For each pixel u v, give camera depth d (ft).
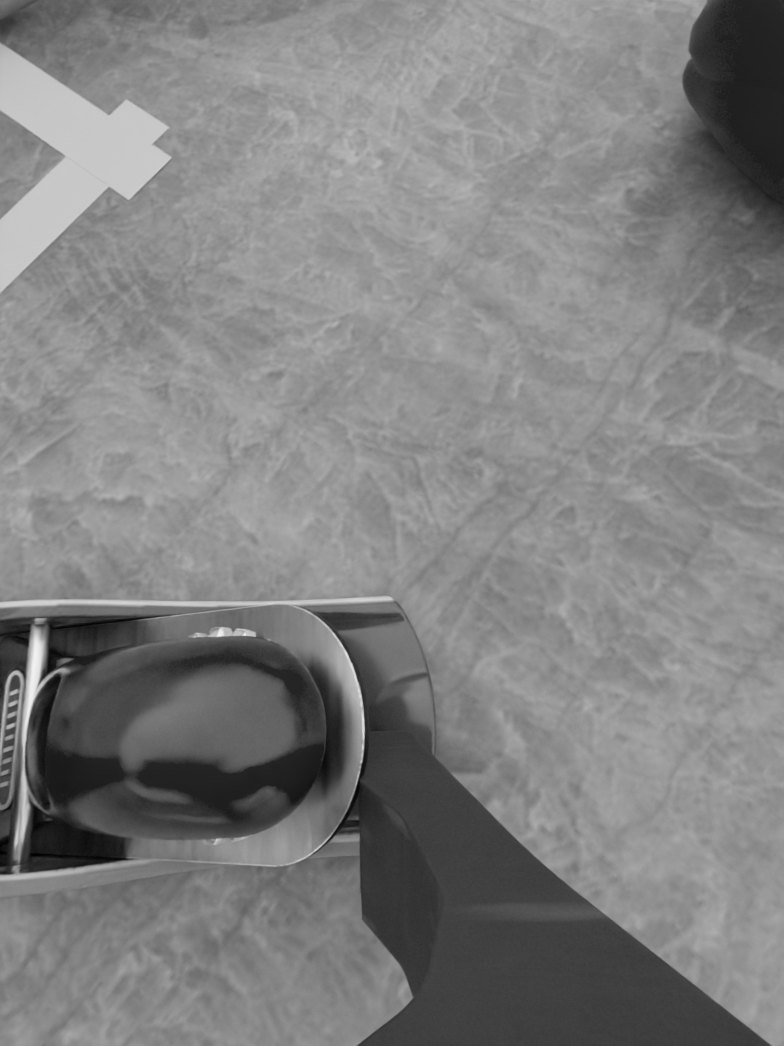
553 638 0.499
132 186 0.631
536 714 0.485
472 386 0.557
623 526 0.518
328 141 0.634
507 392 0.554
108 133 0.650
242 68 0.664
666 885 0.451
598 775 0.472
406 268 0.592
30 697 0.441
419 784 0.361
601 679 0.489
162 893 0.467
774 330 0.555
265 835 0.382
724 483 0.523
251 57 0.667
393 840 0.340
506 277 0.583
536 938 0.245
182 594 0.524
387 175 0.620
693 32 0.511
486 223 0.599
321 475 0.544
